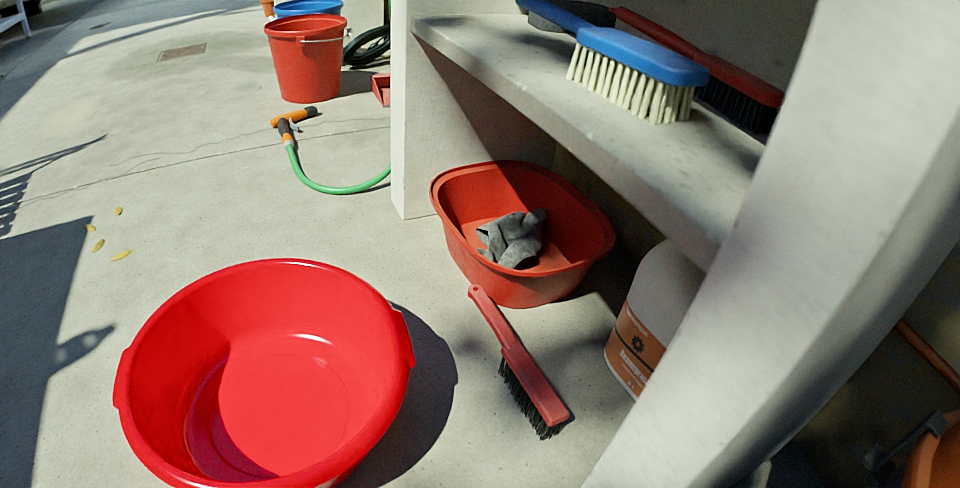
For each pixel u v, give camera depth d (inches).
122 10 132.15
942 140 5.66
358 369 29.31
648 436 15.78
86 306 31.77
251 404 26.82
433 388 28.74
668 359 14.23
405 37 30.91
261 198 43.32
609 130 16.77
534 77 20.76
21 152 51.66
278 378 28.38
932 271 13.98
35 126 58.19
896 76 6.11
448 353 30.83
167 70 74.30
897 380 18.54
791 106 8.52
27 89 72.92
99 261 35.69
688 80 16.23
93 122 57.89
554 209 39.35
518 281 31.11
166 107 60.82
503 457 25.43
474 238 39.78
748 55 23.75
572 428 26.91
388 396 21.69
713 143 16.98
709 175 14.80
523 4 23.41
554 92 19.40
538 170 40.07
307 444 25.20
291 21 60.56
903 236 7.81
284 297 29.66
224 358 29.14
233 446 24.65
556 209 39.15
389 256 37.78
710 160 15.73
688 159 15.57
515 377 28.89
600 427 26.98
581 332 32.67
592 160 16.46
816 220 8.60
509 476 24.57
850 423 21.53
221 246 37.82
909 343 16.91
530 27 29.10
